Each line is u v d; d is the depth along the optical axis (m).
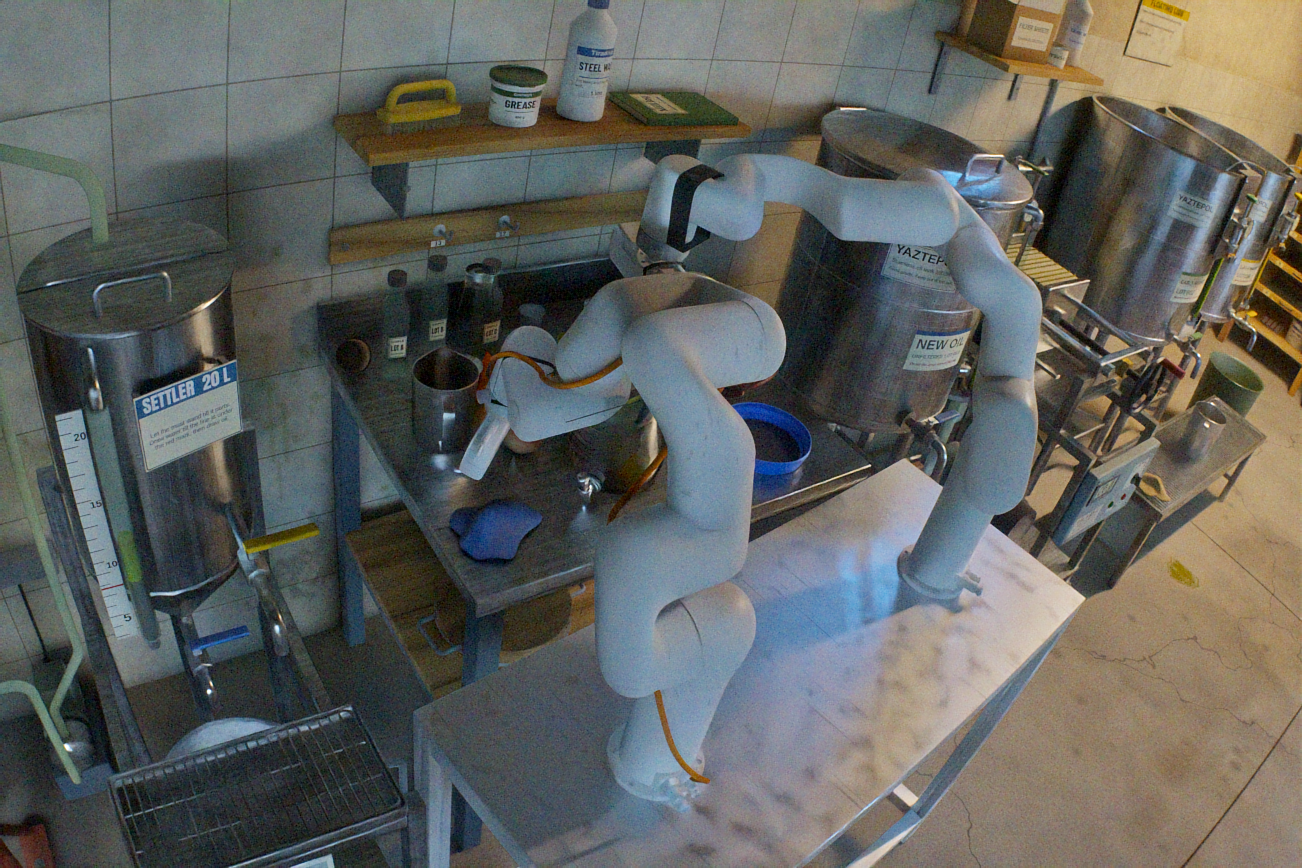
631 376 0.898
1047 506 3.259
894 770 1.205
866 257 1.890
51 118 1.197
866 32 2.077
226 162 1.436
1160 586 3.001
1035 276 2.345
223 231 1.509
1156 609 2.897
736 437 0.880
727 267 2.310
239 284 1.590
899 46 2.166
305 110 1.466
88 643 1.254
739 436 0.883
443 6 1.491
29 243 1.290
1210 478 2.953
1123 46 2.734
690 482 0.897
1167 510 2.737
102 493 0.968
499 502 1.482
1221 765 2.359
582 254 2.025
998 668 1.389
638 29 1.743
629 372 0.899
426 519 1.442
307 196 1.569
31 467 1.517
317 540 2.073
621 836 1.063
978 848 2.066
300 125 1.478
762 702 1.268
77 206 1.311
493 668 1.497
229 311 0.992
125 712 1.445
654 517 0.903
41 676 1.659
